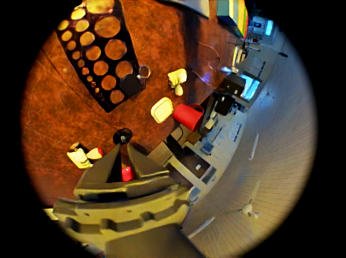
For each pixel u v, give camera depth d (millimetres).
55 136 52
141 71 126
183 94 272
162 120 256
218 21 113
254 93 3550
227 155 3402
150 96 180
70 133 78
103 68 77
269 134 1284
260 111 2458
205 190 2758
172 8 51
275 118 1175
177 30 99
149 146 310
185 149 4278
